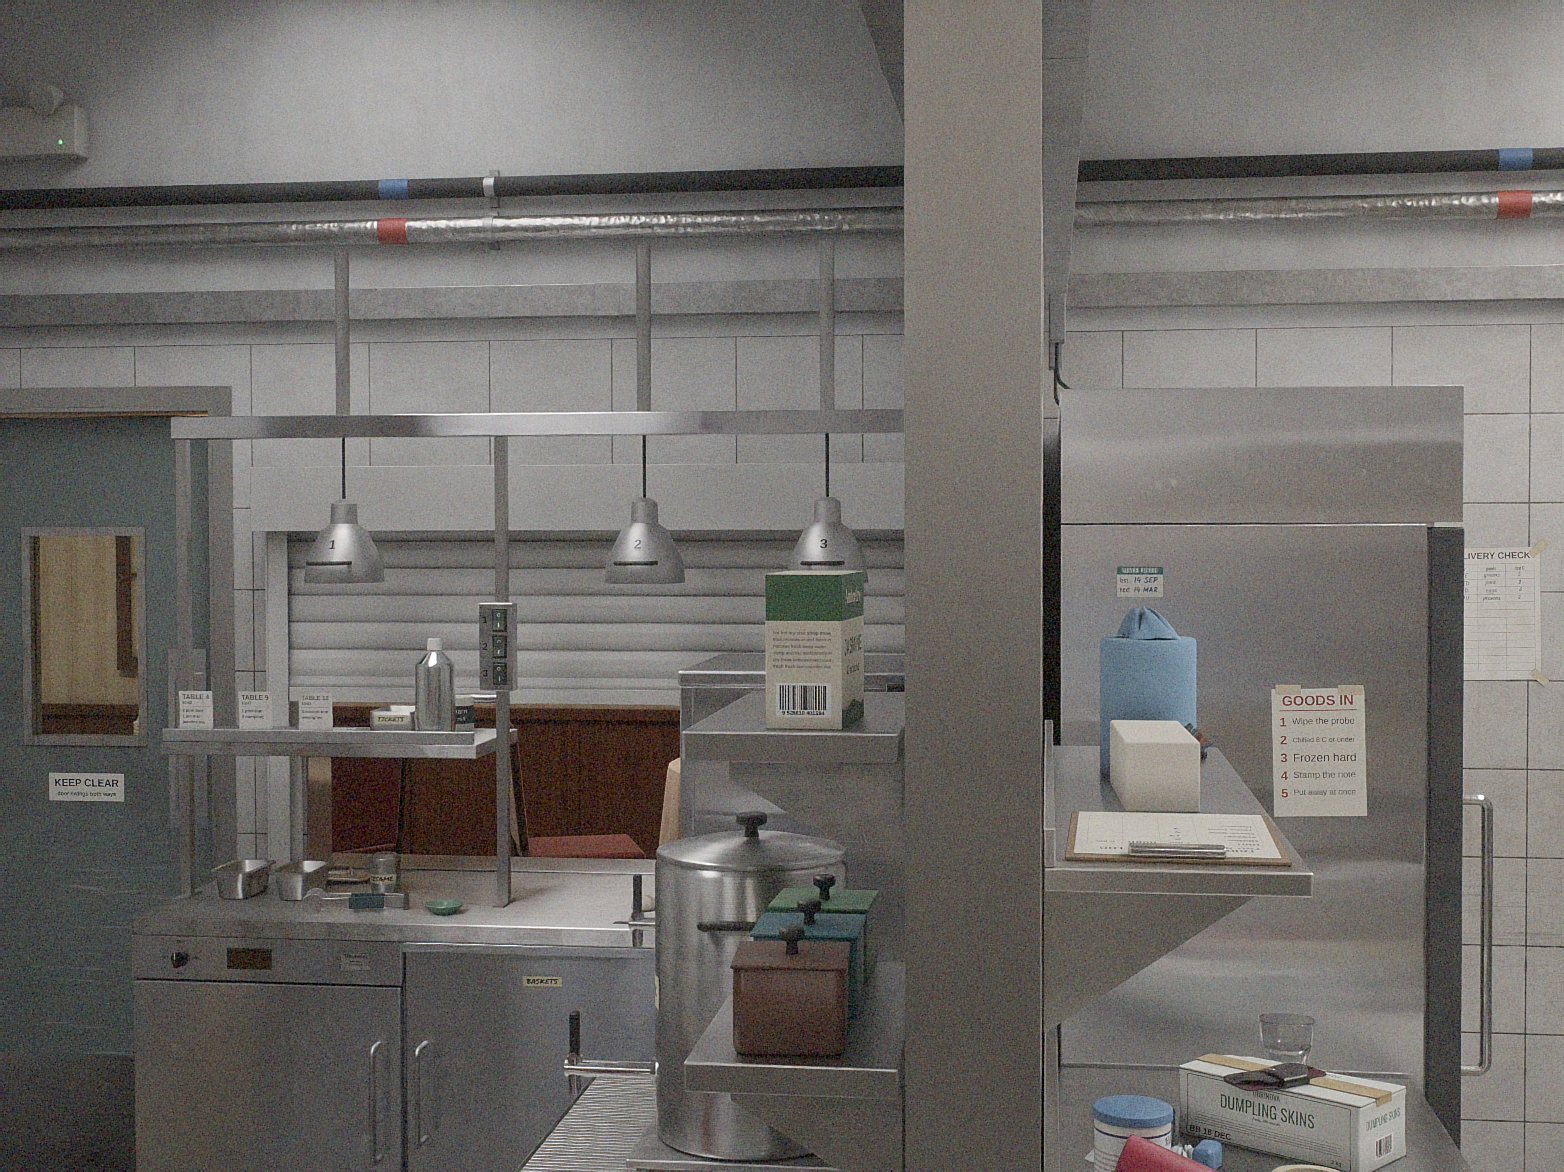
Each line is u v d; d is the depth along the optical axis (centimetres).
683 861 244.3
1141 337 451.0
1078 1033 328.9
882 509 441.8
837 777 191.2
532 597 465.7
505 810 431.8
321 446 478.0
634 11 464.7
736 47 461.7
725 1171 241.6
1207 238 448.4
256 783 482.7
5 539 495.4
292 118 476.7
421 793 848.7
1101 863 200.7
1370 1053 322.6
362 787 670.1
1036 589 178.0
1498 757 442.9
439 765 847.2
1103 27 450.2
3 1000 498.9
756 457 463.7
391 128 473.5
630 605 461.9
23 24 485.3
